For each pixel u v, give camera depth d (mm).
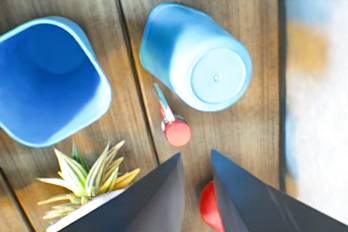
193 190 358
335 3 234
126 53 272
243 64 190
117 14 256
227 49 183
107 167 279
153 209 77
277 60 311
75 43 254
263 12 286
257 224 56
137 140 312
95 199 251
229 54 186
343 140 267
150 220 74
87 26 254
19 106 195
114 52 269
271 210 61
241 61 190
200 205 329
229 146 343
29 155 290
